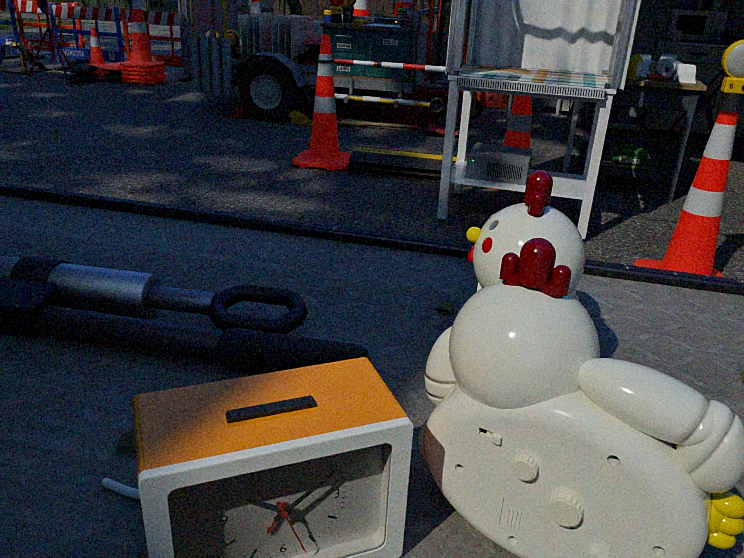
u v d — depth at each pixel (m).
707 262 2.942
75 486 0.406
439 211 3.734
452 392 0.369
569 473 0.327
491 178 3.719
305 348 0.508
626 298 0.688
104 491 0.403
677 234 2.971
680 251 2.959
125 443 0.437
